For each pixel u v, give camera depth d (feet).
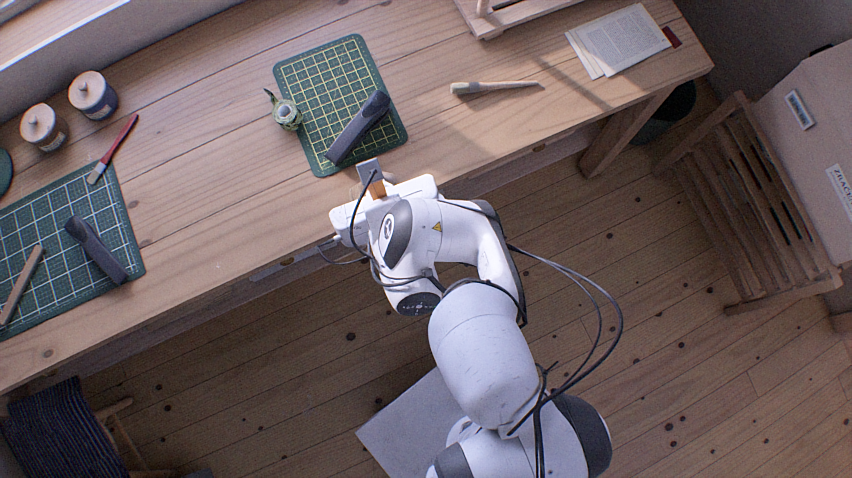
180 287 4.266
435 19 4.747
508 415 2.278
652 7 4.841
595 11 4.809
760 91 7.015
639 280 7.372
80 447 5.366
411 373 7.083
